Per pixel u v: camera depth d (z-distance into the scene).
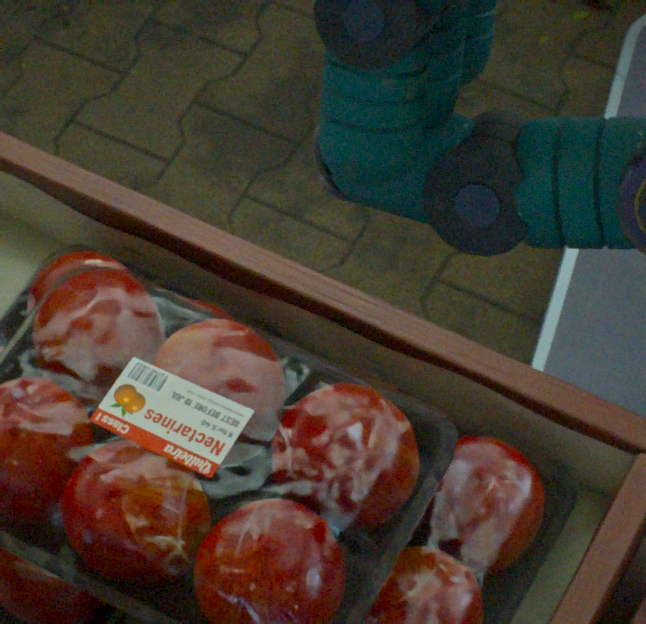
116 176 1.943
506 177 0.384
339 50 0.346
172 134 1.969
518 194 0.385
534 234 0.390
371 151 0.357
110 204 0.794
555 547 0.732
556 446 0.735
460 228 0.396
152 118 1.986
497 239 0.394
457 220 0.395
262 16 2.057
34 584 0.674
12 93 2.033
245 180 1.920
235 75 2.012
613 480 0.731
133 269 0.810
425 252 1.840
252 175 1.924
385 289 1.819
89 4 2.102
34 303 0.766
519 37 1.998
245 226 1.884
